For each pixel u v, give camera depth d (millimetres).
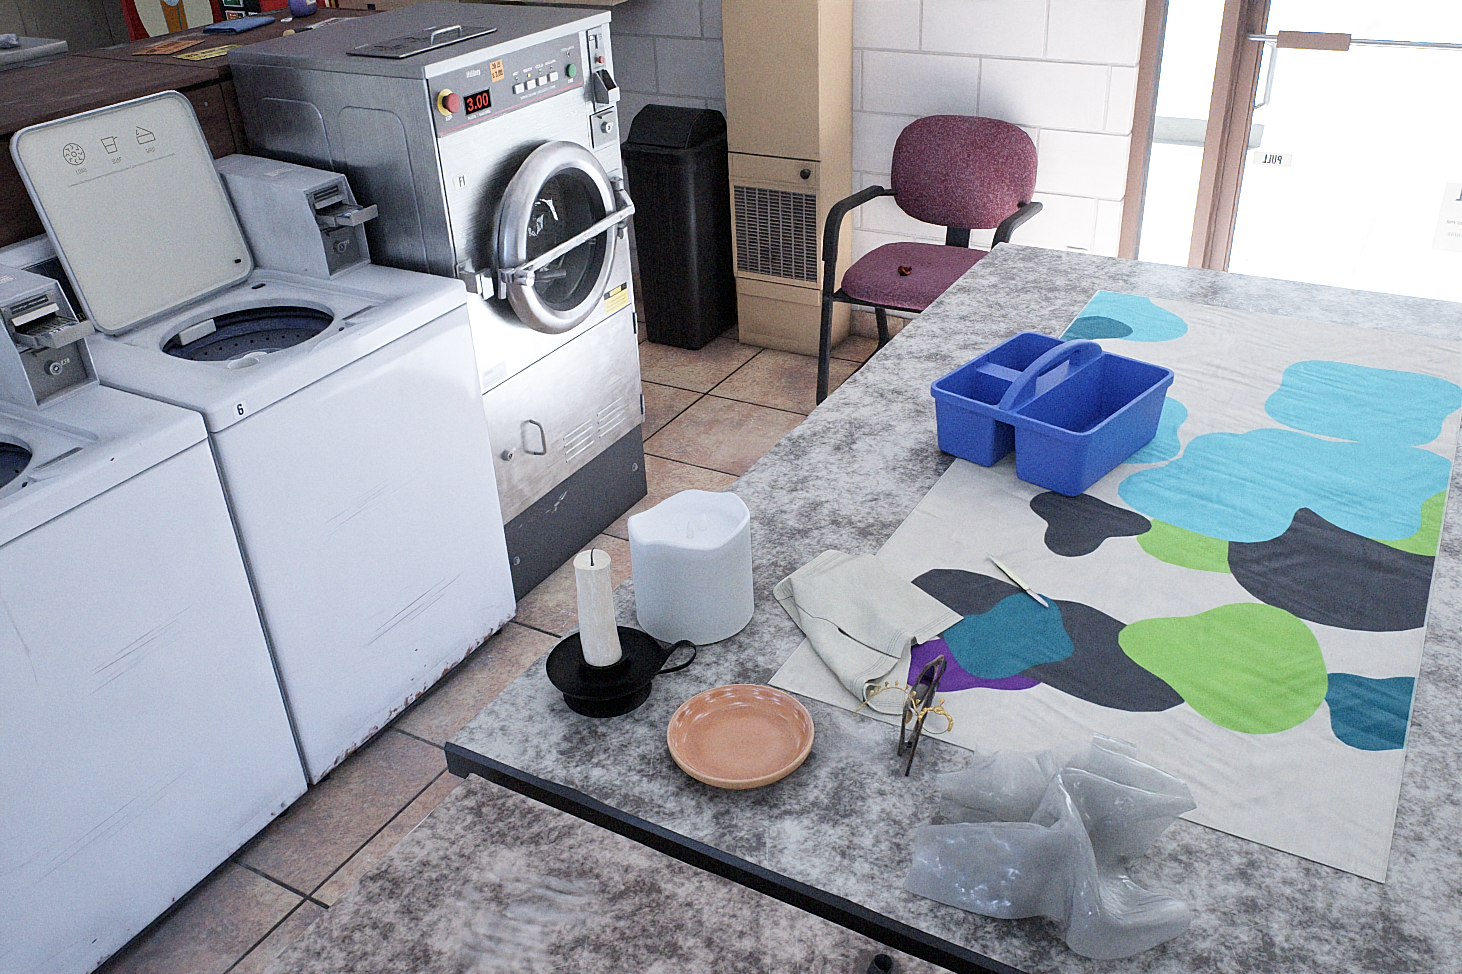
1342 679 1425
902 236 4344
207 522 2225
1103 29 3706
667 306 4518
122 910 2248
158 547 2147
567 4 4596
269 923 2348
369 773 2692
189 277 2670
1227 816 1252
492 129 2737
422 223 2713
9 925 2054
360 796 2632
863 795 1302
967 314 2408
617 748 1383
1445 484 1783
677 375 4387
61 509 1972
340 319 2574
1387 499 1755
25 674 1981
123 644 2127
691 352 4555
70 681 2054
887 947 1139
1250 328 2286
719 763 1341
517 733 1412
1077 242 4040
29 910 2081
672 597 1503
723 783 1292
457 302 2670
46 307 2187
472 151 2697
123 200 2546
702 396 4236
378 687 2718
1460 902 1149
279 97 2757
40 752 2034
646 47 4513
